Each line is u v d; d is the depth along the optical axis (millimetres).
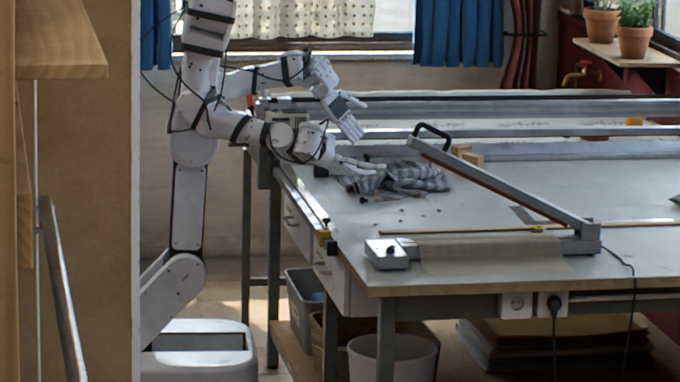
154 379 5740
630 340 6421
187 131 5729
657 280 5005
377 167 5568
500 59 8272
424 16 8174
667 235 5426
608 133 6567
